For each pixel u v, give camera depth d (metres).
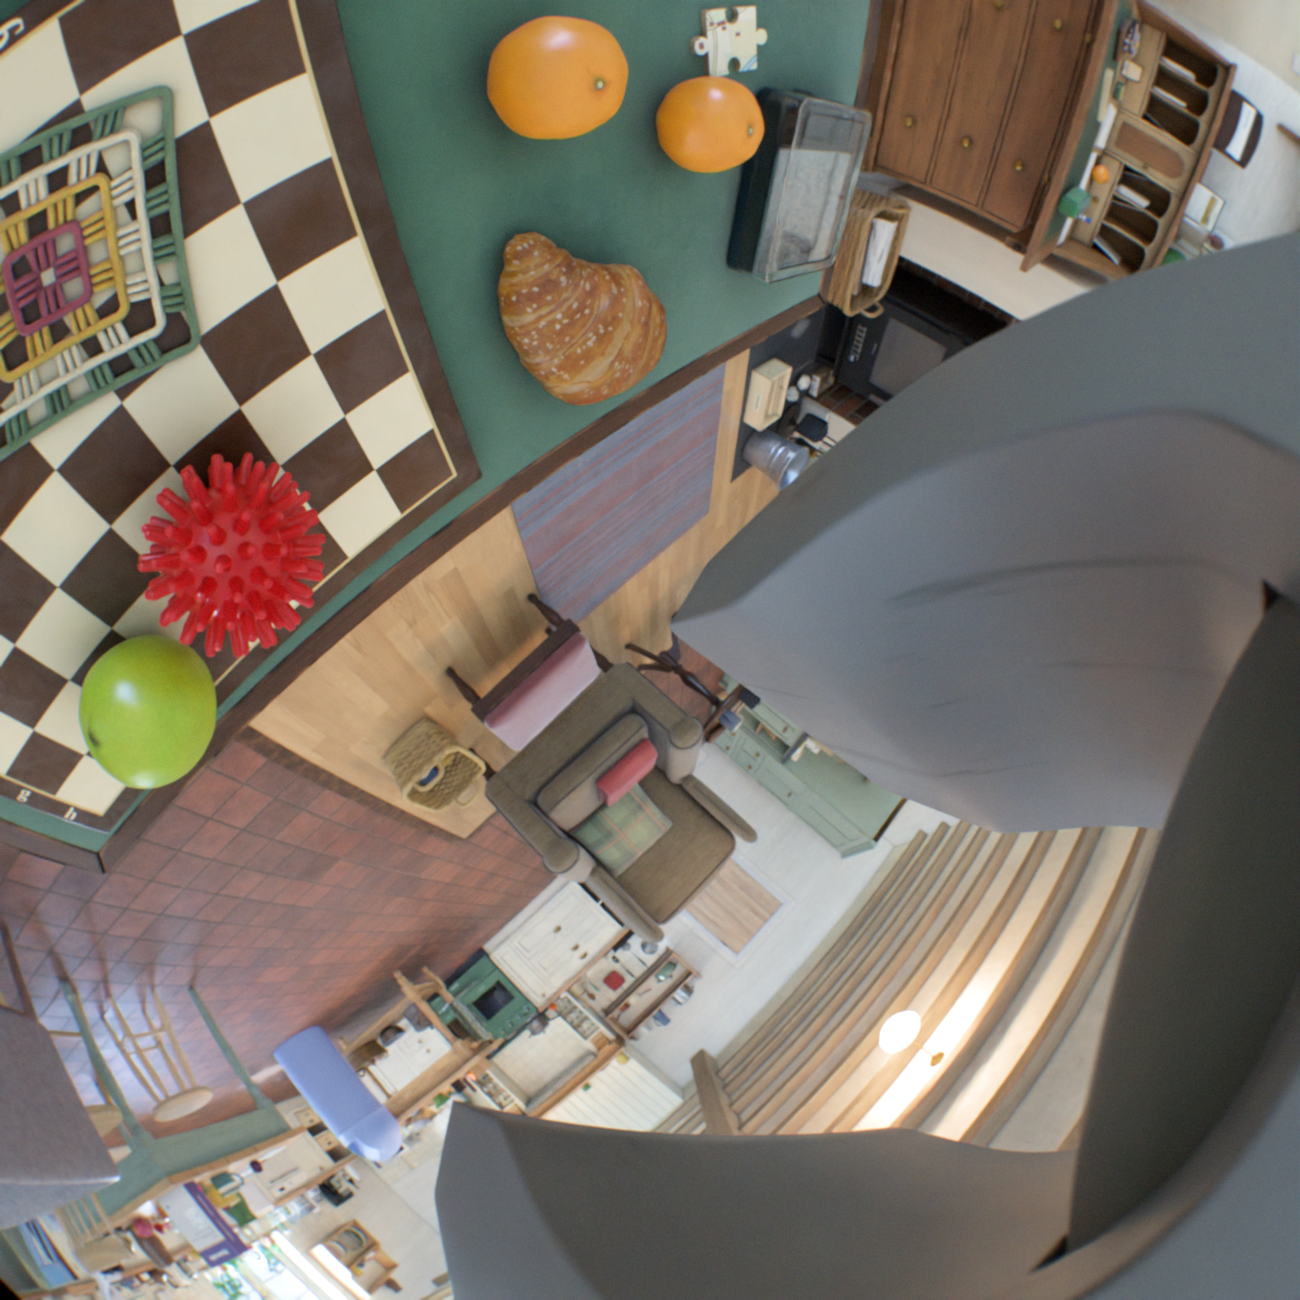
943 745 0.066
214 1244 0.490
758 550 0.061
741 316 0.423
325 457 0.223
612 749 2.116
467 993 4.702
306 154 0.124
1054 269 1.260
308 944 2.054
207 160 0.098
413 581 1.349
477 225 0.213
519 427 0.330
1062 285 1.258
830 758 5.161
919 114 1.100
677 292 0.349
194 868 1.198
